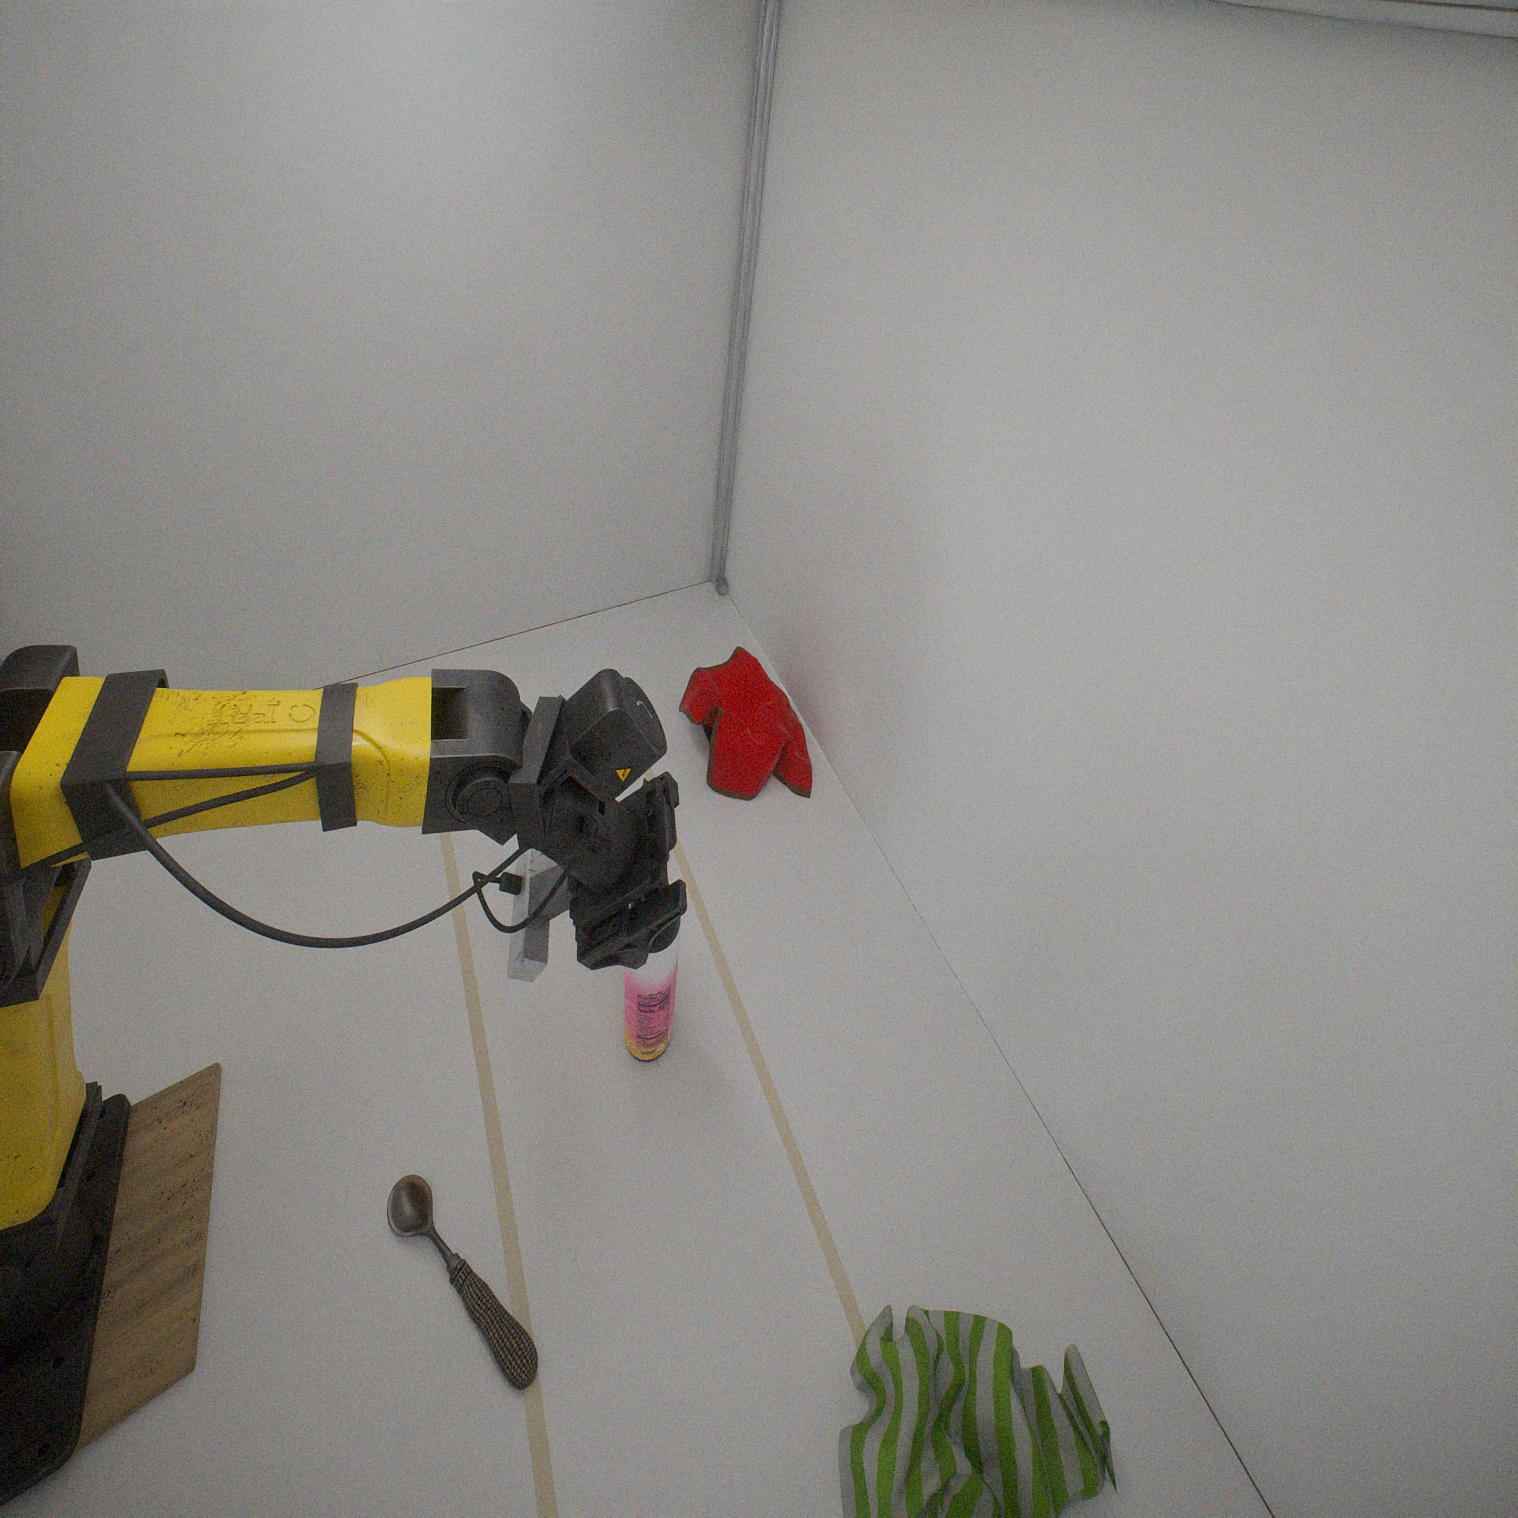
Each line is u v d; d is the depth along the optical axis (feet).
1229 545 1.636
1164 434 1.737
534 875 1.972
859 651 3.056
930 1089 2.461
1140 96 1.674
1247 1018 1.756
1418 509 1.330
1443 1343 1.507
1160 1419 1.987
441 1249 1.912
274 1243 1.916
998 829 2.447
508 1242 1.987
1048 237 1.949
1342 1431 1.716
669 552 3.979
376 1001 2.348
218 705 1.298
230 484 2.645
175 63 2.099
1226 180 1.536
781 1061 2.440
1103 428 1.882
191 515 2.622
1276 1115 1.729
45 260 2.140
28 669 1.209
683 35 2.815
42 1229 1.530
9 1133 1.426
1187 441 1.689
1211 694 1.722
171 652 2.794
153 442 2.465
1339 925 1.546
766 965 2.669
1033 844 2.311
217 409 2.520
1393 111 1.287
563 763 1.586
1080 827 2.131
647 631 3.844
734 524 3.986
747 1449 1.800
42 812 1.129
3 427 2.255
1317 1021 1.615
